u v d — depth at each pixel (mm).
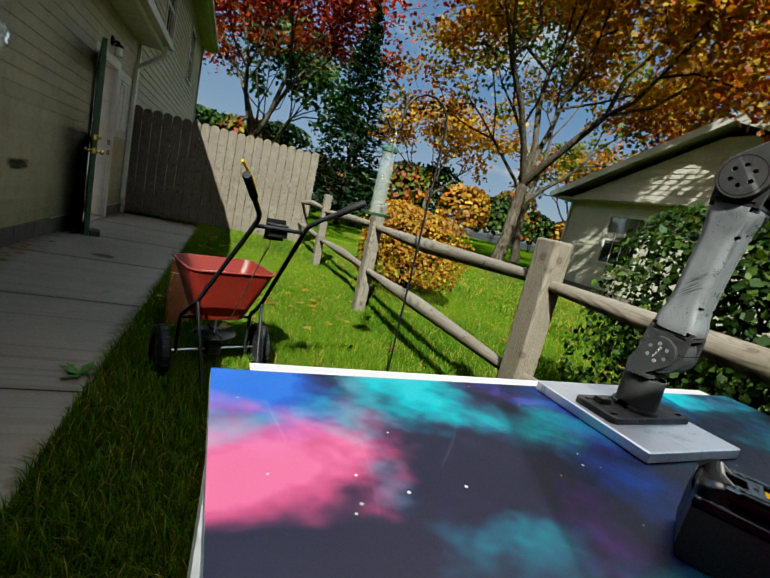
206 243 5460
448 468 429
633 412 641
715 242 577
